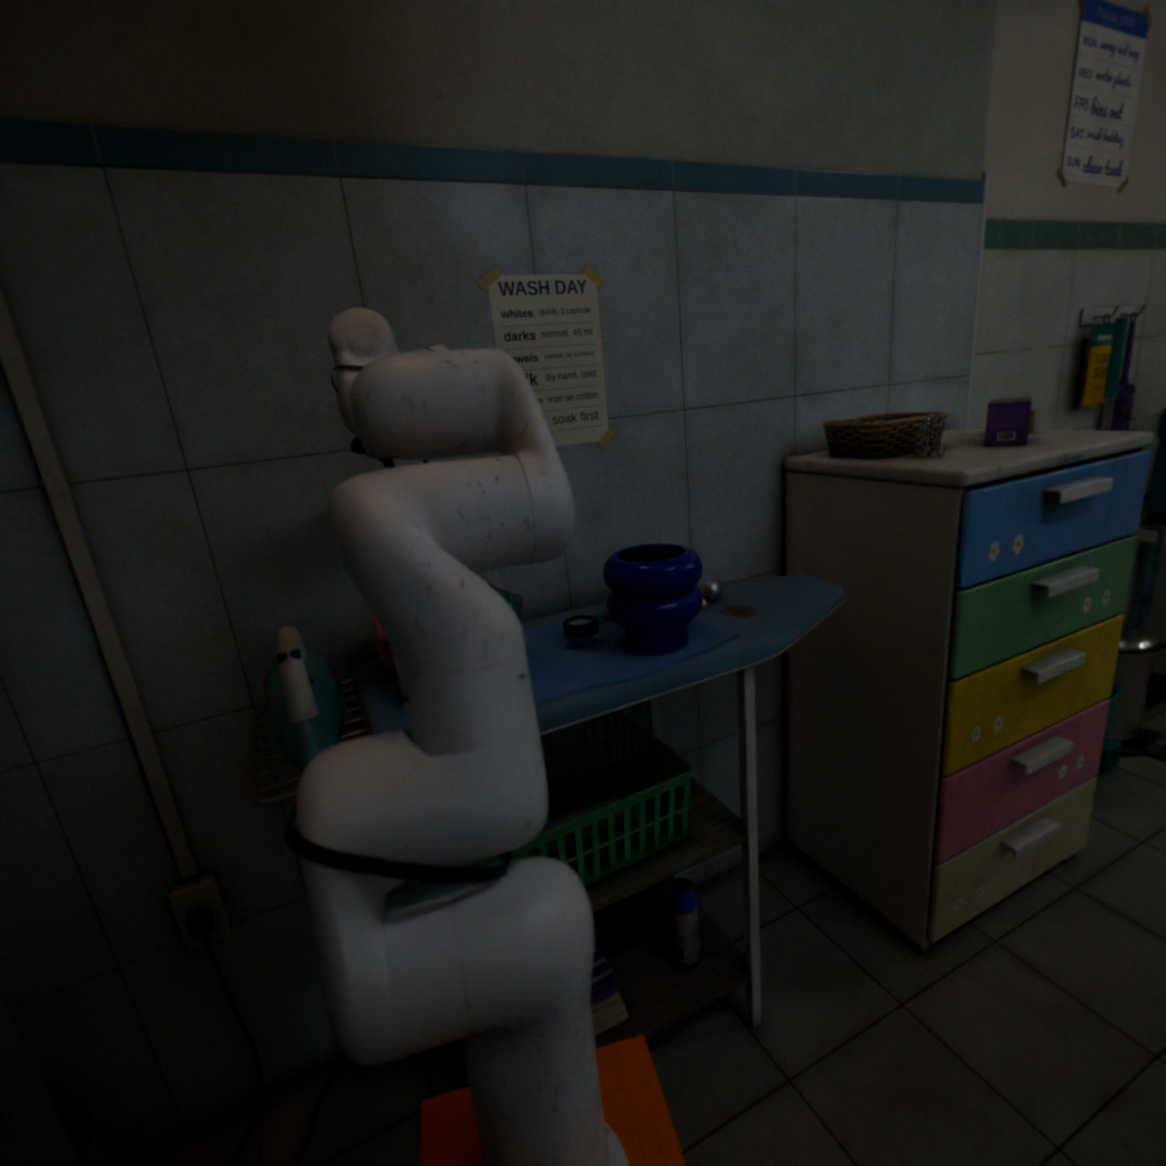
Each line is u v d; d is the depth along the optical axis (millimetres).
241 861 1141
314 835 369
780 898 1612
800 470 1426
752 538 1493
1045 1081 1158
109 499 936
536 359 1168
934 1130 1101
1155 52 1740
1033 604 1259
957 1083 1168
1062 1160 1044
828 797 1583
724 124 1234
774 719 1666
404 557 389
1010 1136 1083
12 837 978
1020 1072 1176
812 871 1688
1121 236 1854
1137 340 2010
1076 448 1216
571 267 1159
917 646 1252
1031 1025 1256
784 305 1383
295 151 939
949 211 1530
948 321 1613
